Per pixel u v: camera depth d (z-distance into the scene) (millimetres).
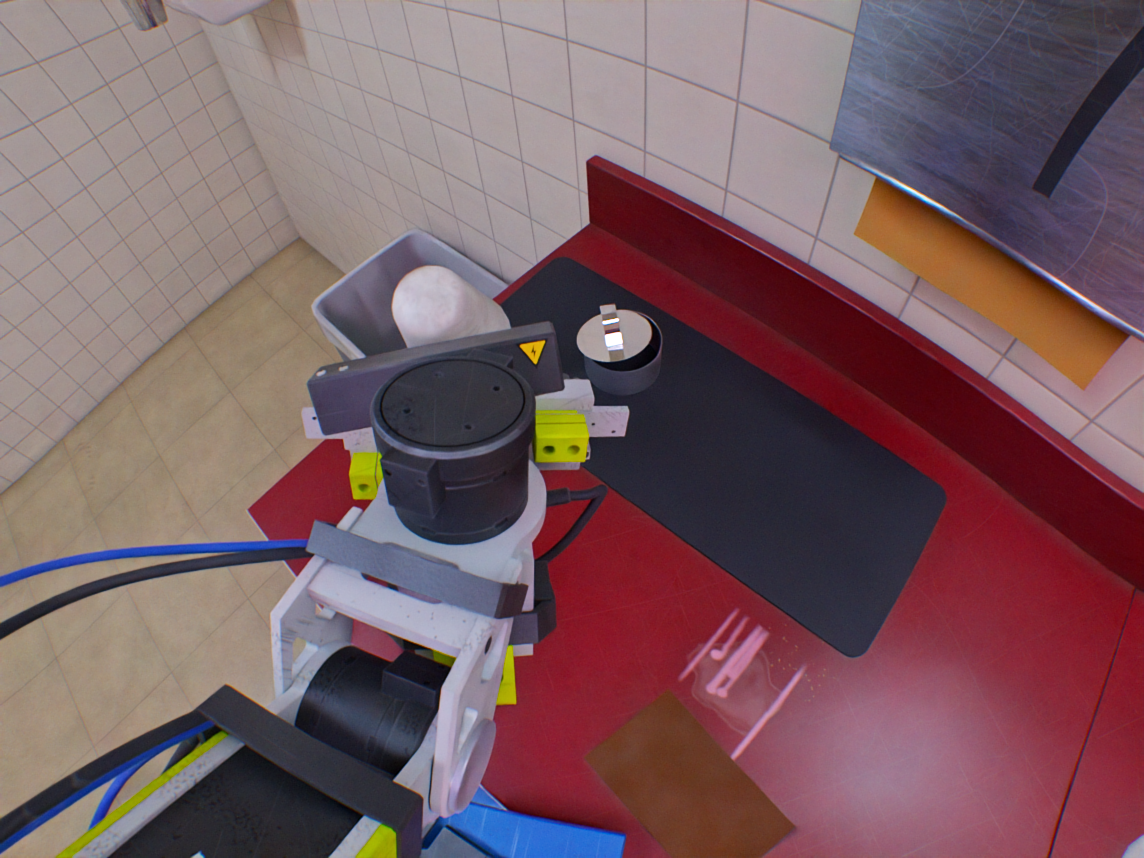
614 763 444
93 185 1381
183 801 140
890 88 305
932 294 498
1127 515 429
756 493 563
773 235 600
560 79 653
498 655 225
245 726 168
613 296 704
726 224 622
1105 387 402
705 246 654
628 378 605
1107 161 237
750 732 452
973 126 281
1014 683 438
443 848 378
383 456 201
